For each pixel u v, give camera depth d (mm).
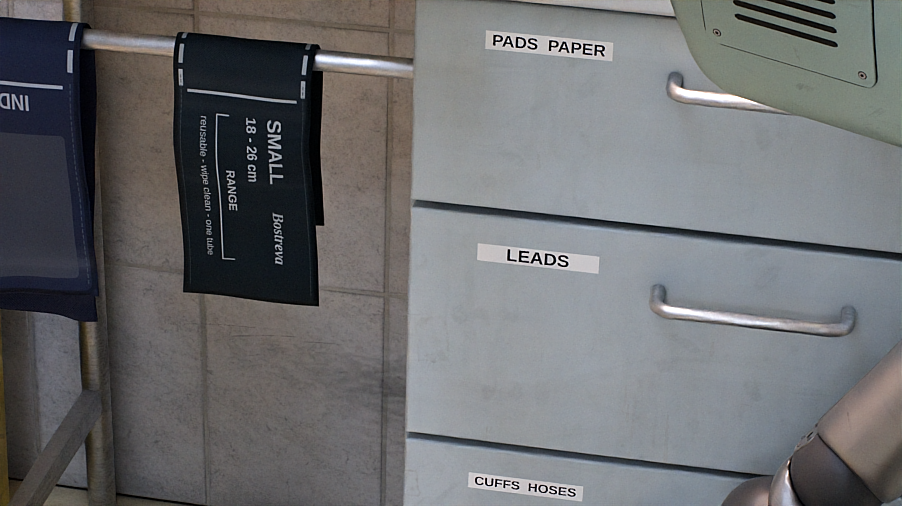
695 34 1101
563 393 1671
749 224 1576
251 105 1628
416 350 1680
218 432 2463
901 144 1065
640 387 1655
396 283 2330
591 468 1696
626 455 1685
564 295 1633
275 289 1696
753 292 1600
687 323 1622
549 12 1534
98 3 2253
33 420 2510
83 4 2198
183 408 2458
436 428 1708
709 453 1669
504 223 1616
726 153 1555
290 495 2482
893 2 1002
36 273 1737
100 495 2468
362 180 2283
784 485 1552
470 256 1634
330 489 2467
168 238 2362
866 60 1034
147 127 2305
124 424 2485
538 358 1661
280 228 1671
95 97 1698
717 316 1574
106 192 2352
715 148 1555
